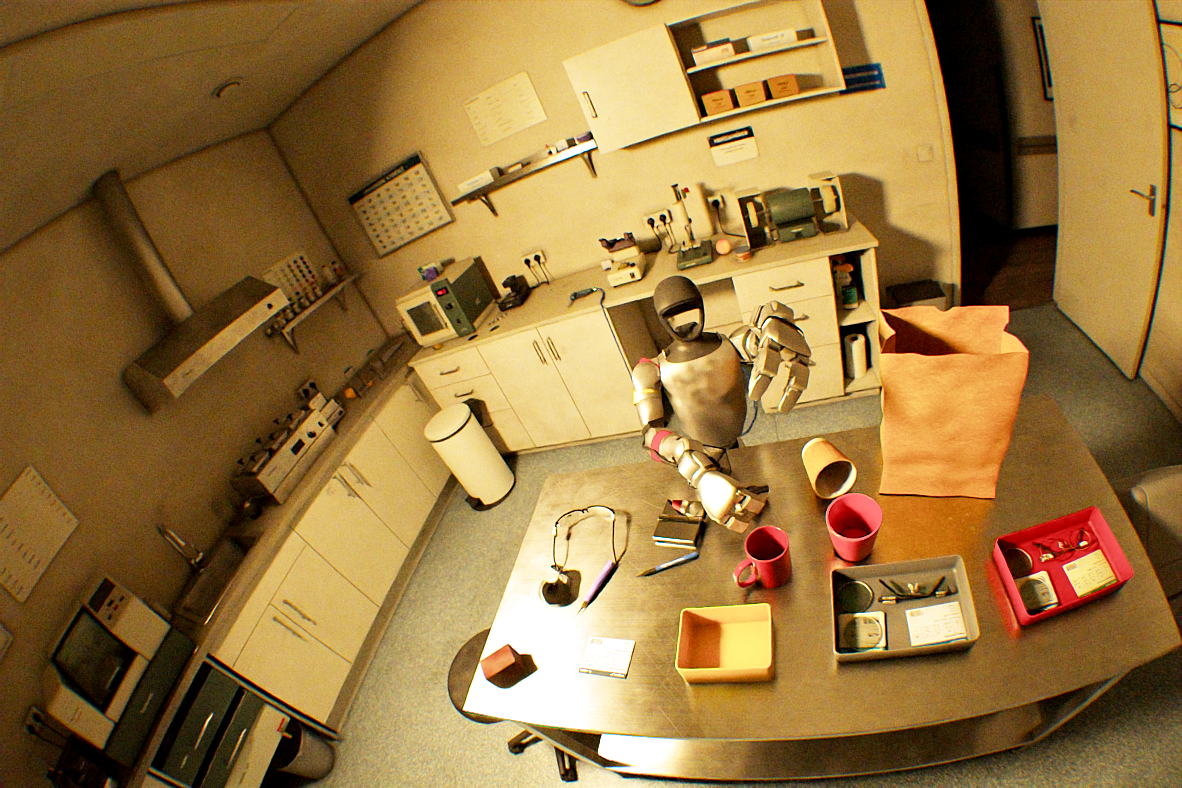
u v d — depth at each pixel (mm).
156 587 1545
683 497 1099
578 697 794
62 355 1231
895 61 1624
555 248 2721
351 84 2166
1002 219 2925
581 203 2509
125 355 1561
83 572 1205
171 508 1717
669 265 2313
